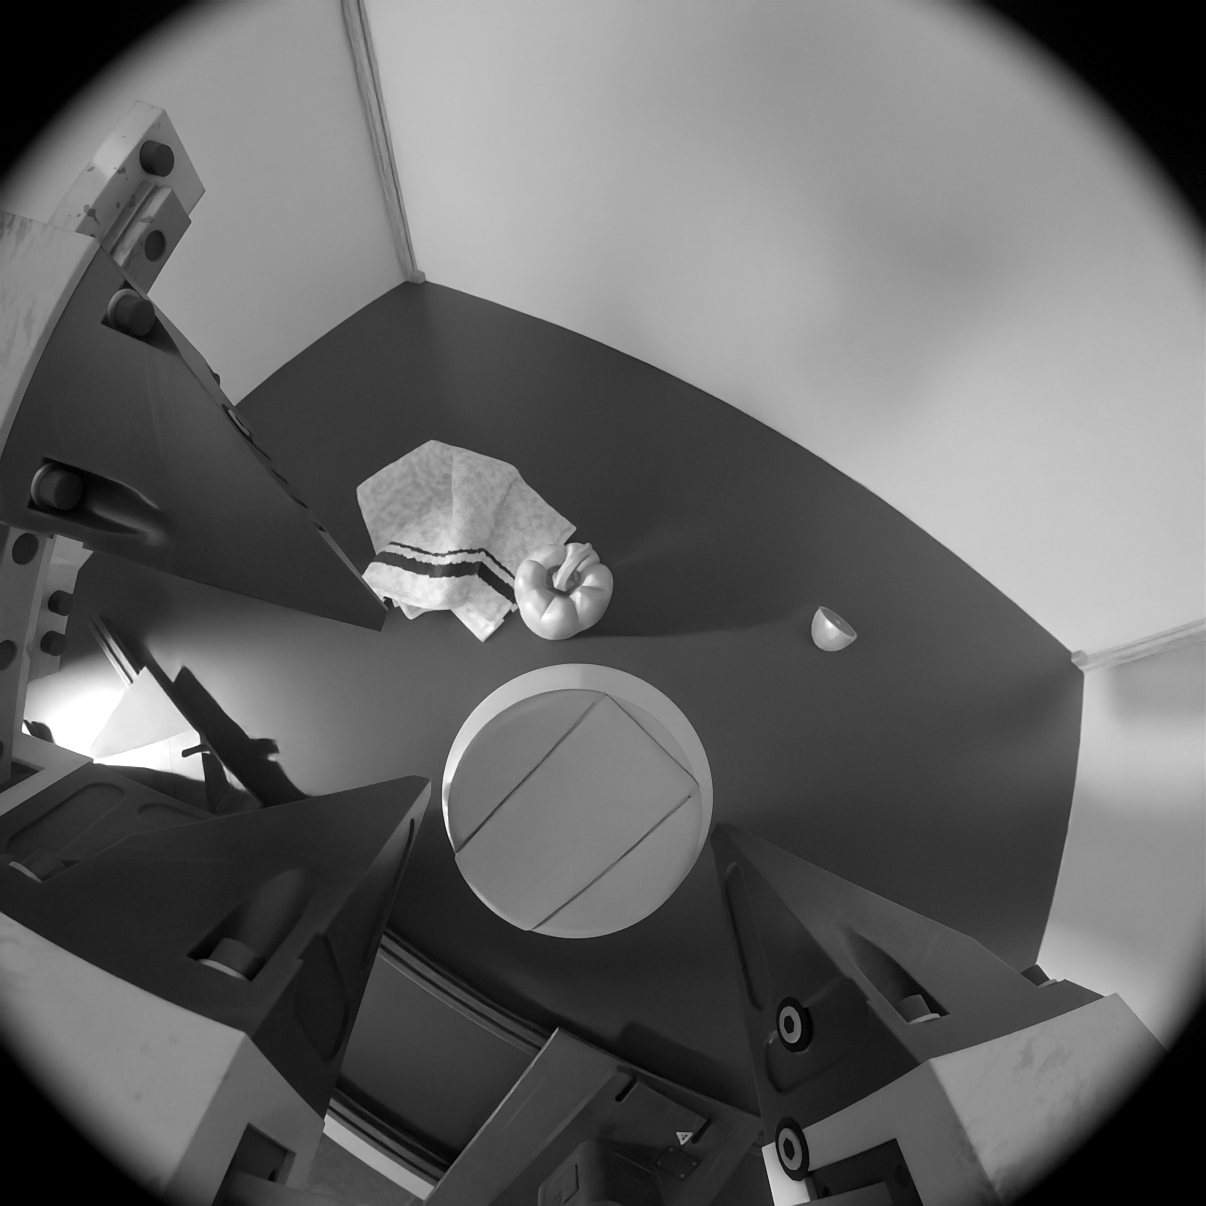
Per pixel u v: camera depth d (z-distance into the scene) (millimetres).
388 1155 223
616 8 225
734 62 231
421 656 416
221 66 233
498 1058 284
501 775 67
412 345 582
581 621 373
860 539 511
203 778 316
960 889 357
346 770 369
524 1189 212
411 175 475
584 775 67
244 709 378
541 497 491
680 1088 263
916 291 315
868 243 307
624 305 529
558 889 61
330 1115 231
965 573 511
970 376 343
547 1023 301
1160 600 335
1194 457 229
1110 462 294
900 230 280
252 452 56
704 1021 307
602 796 66
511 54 290
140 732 330
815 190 294
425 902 334
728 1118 251
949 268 279
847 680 439
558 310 591
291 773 362
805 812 386
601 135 340
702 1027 305
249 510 57
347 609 71
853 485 544
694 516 498
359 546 453
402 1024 288
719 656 439
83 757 63
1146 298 187
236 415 62
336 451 500
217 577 55
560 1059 270
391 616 428
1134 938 241
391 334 592
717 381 555
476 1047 287
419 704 399
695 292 460
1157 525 292
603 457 519
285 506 61
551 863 63
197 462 50
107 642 367
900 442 458
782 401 521
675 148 322
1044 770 412
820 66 206
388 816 67
